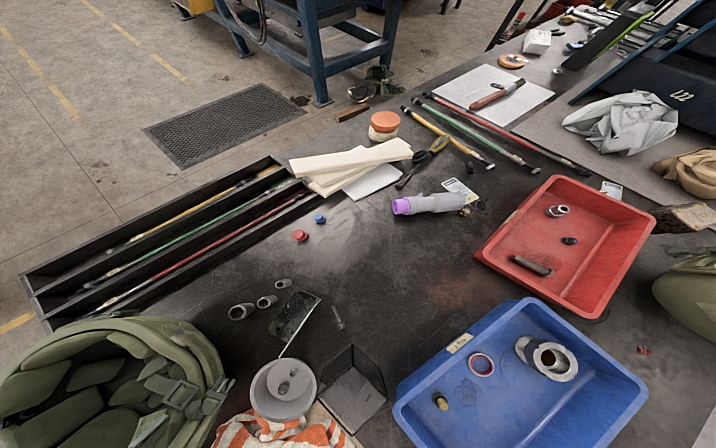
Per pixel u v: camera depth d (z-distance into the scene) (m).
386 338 0.333
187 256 0.388
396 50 2.182
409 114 0.534
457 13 2.500
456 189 0.446
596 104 0.458
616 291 0.362
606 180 0.458
